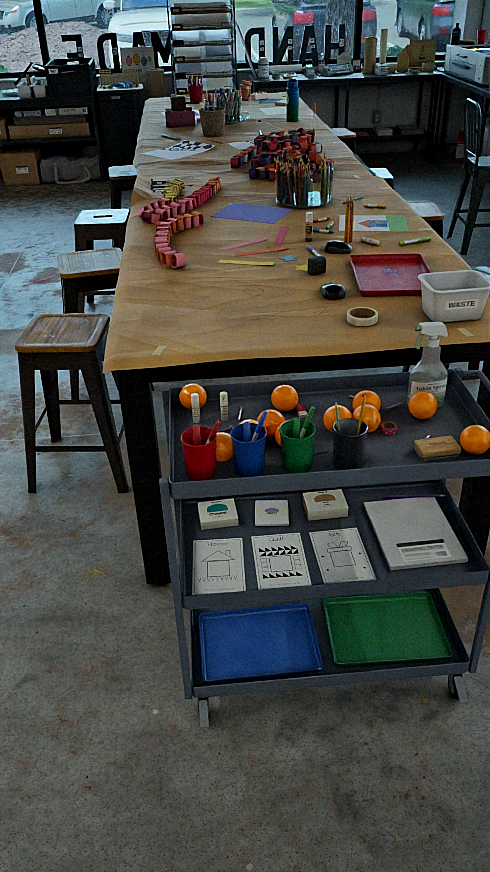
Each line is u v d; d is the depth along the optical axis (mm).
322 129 4738
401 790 1891
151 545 2427
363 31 15037
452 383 2031
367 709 2098
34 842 1804
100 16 24067
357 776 1927
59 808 1876
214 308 2318
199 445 1649
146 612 2438
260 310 2294
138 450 2212
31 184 7345
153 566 2480
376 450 1775
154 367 2024
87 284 3389
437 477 1666
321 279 2504
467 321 2182
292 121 4986
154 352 2063
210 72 7057
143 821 1841
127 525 2821
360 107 7856
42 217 6379
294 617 2260
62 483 3064
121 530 2797
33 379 2767
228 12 6786
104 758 1991
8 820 1853
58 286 4975
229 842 1791
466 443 1717
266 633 2209
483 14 7263
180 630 1870
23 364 2739
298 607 2288
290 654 2140
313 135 4368
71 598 2502
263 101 5759
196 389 1919
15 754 2009
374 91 7780
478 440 1702
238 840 1795
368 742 2010
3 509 2927
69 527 2821
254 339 2118
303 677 2019
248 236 2921
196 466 1661
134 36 7325
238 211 3219
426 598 2310
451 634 2189
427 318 2208
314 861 1748
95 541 2747
